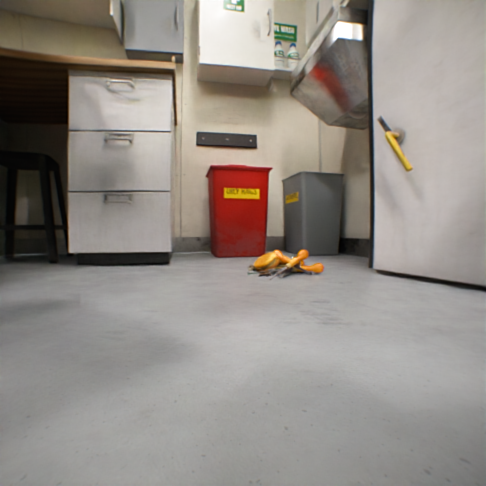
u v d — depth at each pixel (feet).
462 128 1.850
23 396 0.665
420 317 1.276
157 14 4.437
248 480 0.443
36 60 2.800
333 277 2.454
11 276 2.406
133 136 3.125
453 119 1.898
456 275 1.907
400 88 2.255
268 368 0.847
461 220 1.870
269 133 5.249
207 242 5.149
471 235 1.816
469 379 0.742
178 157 4.987
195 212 5.094
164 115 3.171
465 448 0.517
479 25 1.792
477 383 0.725
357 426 0.566
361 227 4.197
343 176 4.660
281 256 2.736
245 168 4.133
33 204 4.584
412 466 0.472
